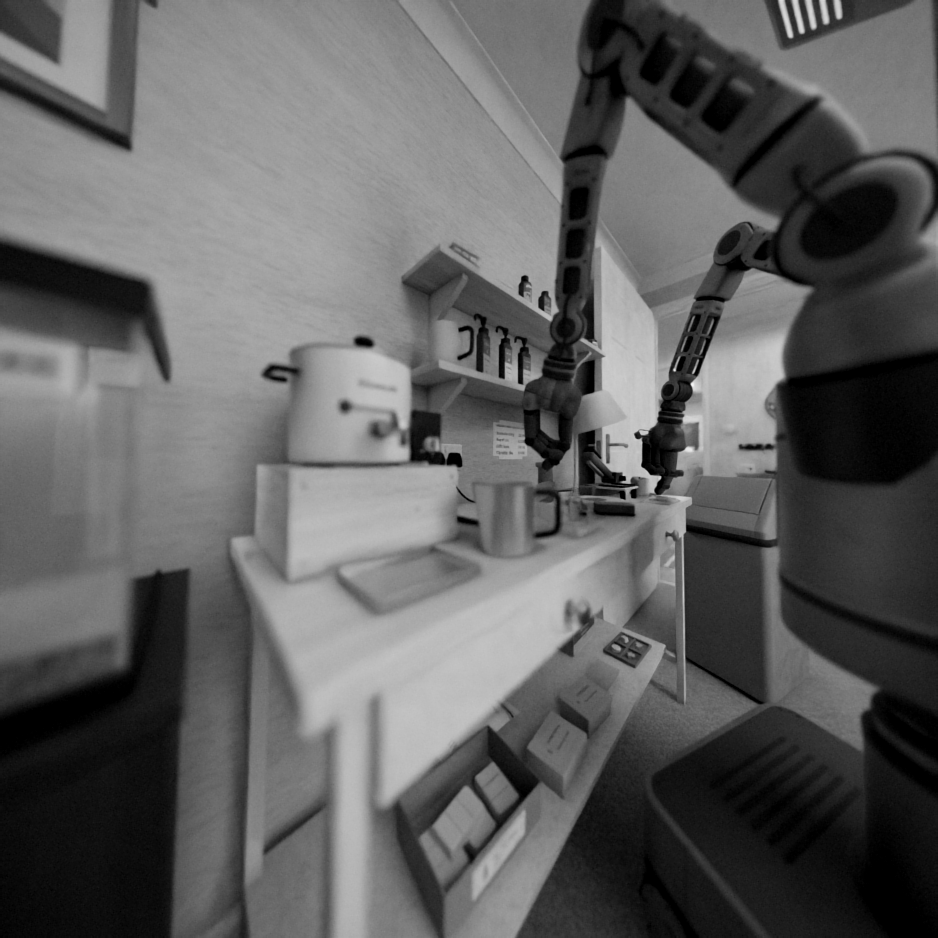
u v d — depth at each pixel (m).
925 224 0.307
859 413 0.354
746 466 2.827
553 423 1.372
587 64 0.478
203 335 0.518
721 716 1.037
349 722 0.222
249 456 0.561
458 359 0.723
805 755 0.626
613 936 0.558
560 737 0.710
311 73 0.651
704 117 0.415
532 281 1.267
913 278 0.310
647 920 0.550
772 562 1.089
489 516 0.445
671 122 0.432
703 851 0.472
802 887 0.433
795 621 0.460
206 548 0.516
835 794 0.554
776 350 2.774
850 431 0.365
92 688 0.221
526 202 1.244
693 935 0.480
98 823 0.201
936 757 0.374
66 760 0.191
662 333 3.107
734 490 1.271
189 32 0.512
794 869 0.452
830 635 0.405
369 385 0.434
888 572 0.352
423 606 0.289
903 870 0.394
